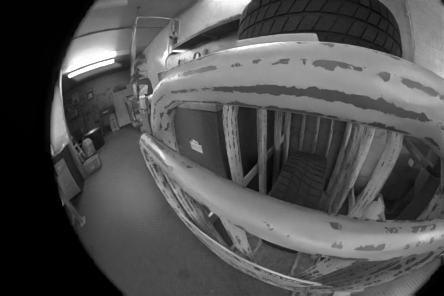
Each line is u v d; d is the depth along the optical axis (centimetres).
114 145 164.2
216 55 7.7
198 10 98.0
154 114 15.2
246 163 79.6
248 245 12.4
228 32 96.0
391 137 20.9
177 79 9.5
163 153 10.5
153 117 15.7
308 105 6.3
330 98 5.4
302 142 104.5
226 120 38.4
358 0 12.3
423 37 29.2
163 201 89.5
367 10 12.7
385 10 11.9
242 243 10.8
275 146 87.7
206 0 89.0
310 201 44.7
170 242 55.9
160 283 21.9
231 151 42.8
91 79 127.9
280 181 52.8
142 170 121.1
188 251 54.5
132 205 70.4
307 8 16.2
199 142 62.7
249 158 82.1
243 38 29.1
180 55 132.7
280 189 50.4
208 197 7.0
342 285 10.4
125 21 55.6
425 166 12.8
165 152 10.5
